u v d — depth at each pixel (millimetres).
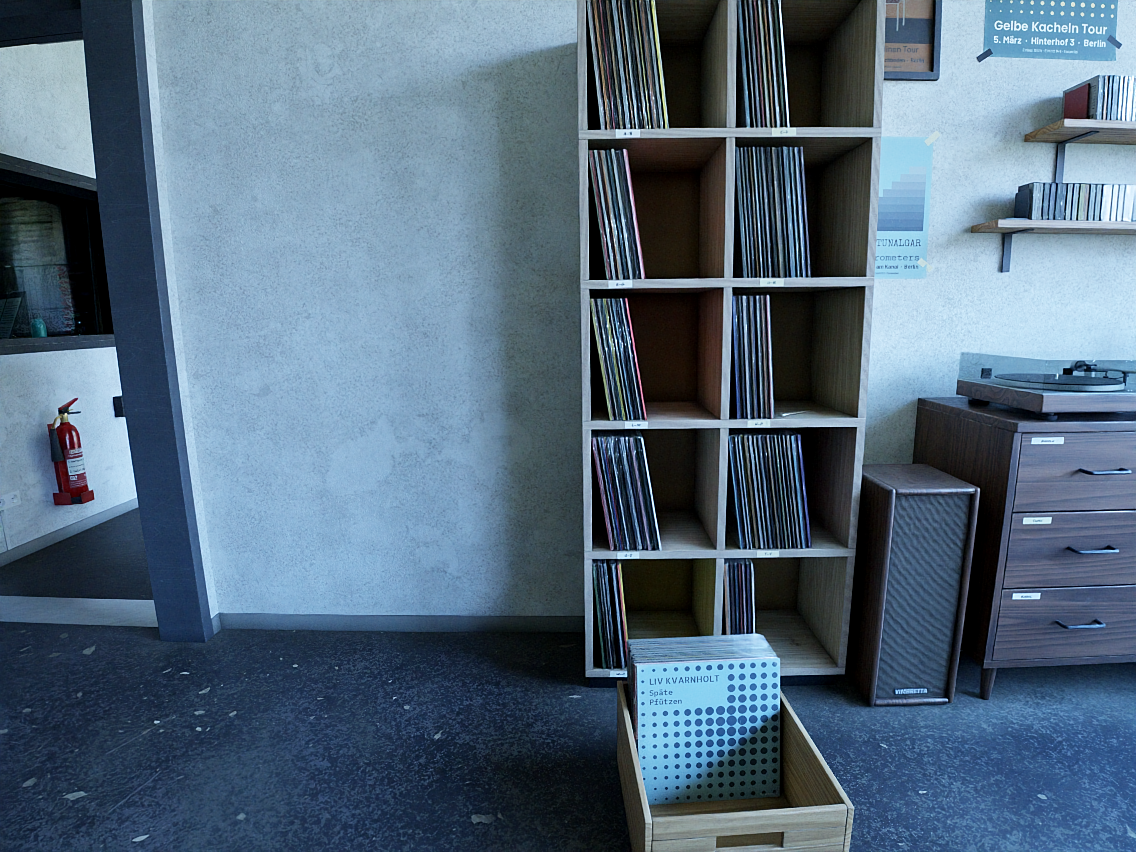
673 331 1870
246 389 1948
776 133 1430
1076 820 1204
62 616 2169
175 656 1917
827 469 1754
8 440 2687
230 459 1992
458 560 2033
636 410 1568
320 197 1834
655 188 1796
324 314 1898
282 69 1769
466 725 1588
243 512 2024
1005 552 1499
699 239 1813
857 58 1489
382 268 1868
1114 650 1541
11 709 1620
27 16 1751
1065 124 1582
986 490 1552
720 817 1007
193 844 1199
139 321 1814
